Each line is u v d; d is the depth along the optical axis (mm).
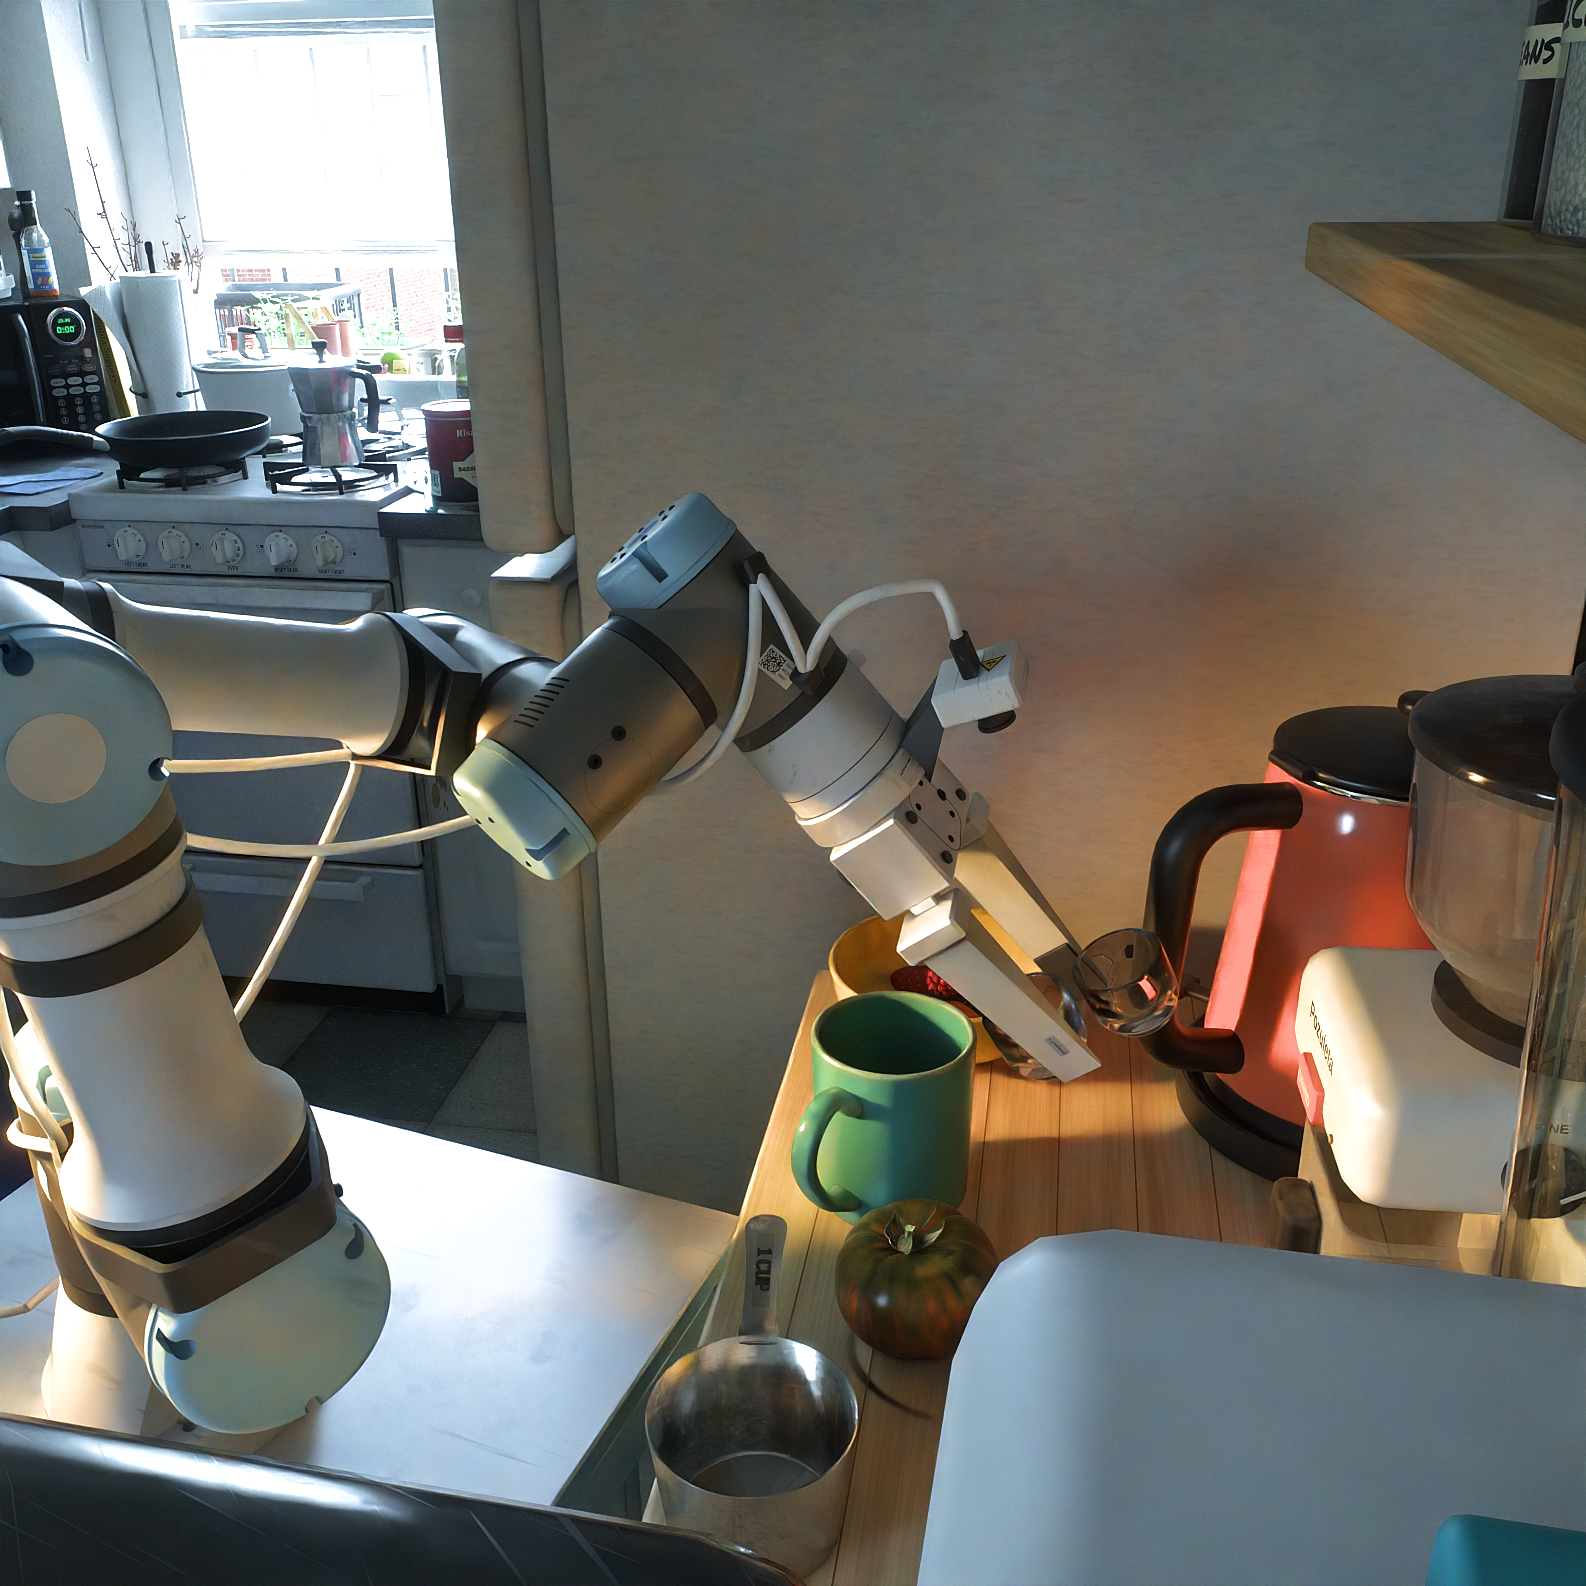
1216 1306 113
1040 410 919
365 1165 920
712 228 911
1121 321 891
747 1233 683
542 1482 701
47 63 2746
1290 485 910
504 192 924
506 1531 125
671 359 945
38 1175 671
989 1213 780
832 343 925
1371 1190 560
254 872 2563
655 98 889
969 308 903
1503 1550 81
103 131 2899
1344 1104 567
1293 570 929
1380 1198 561
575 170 912
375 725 661
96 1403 695
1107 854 1022
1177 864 749
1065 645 972
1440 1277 118
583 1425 732
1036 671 982
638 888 1095
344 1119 964
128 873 504
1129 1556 94
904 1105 729
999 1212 781
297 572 2347
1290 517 917
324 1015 2706
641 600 628
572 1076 1170
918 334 914
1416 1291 115
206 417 2538
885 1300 664
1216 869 1013
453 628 690
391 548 2326
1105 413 913
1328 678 951
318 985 2679
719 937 1099
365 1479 134
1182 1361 108
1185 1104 851
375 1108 2443
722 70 877
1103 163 861
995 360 912
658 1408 601
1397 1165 552
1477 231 709
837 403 938
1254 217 858
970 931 668
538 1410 741
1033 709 992
